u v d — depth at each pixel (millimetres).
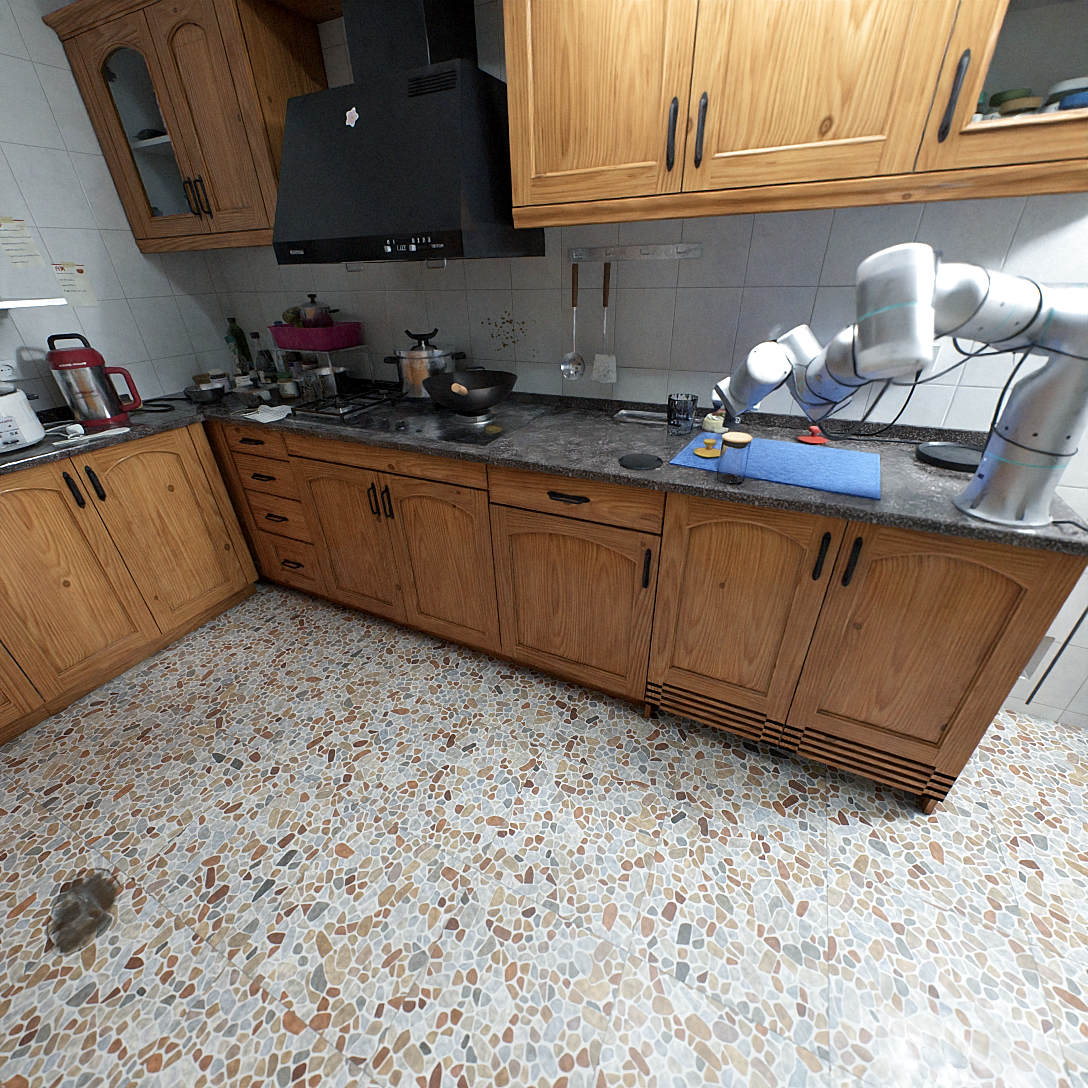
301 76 1657
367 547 1928
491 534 1607
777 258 1409
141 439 1811
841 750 1383
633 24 1071
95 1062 992
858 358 805
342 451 1735
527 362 1895
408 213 1331
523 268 1740
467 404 1609
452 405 1628
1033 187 927
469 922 1185
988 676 1120
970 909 1179
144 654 2023
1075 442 905
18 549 1570
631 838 1347
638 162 1182
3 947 1168
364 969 1111
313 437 1777
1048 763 1507
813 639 1268
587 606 1563
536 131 1249
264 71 1550
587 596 1544
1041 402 895
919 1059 962
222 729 1709
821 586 1196
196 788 1515
